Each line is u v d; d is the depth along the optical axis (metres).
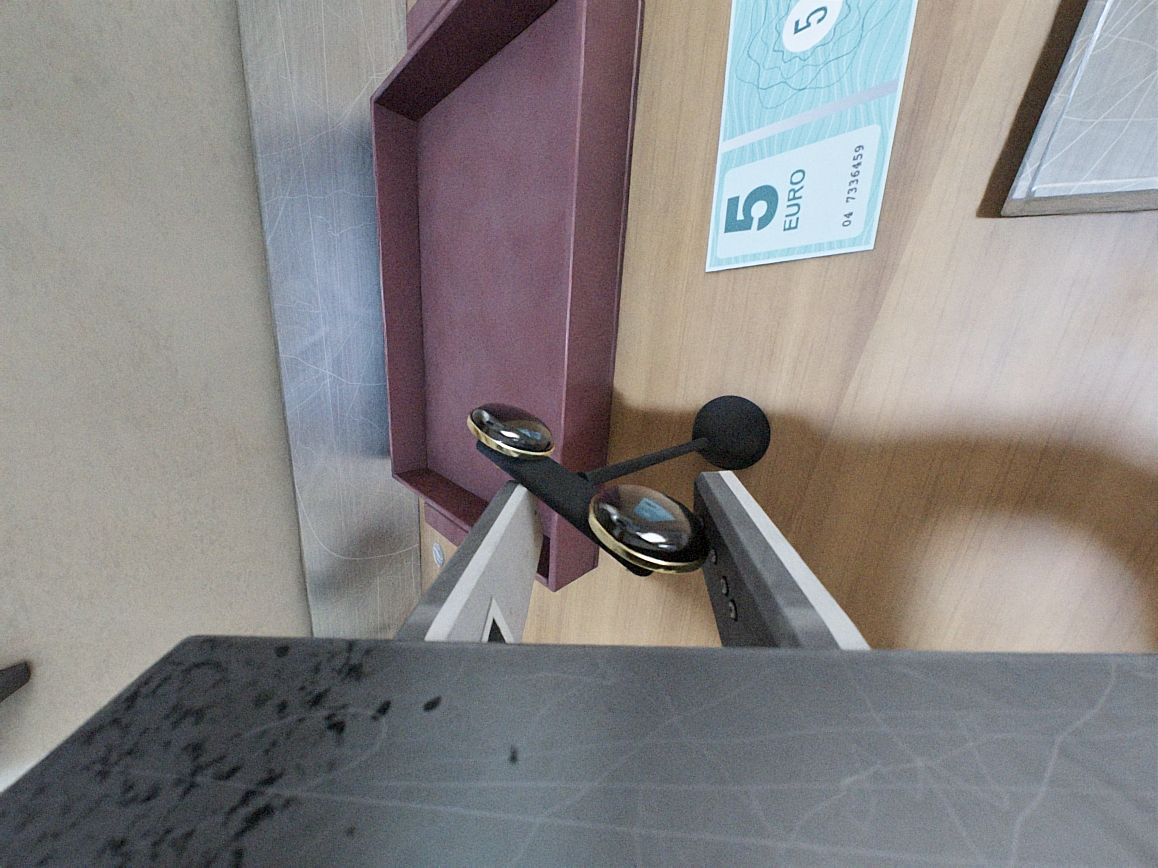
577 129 0.161
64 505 0.260
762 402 0.162
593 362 0.200
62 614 0.271
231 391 0.311
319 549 0.378
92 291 0.247
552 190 0.225
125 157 0.244
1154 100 0.087
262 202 0.287
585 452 0.211
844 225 0.134
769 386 0.159
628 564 0.071
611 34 0.163
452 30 0.226
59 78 0.219
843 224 0.134
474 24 0.221
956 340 0.118
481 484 0.329
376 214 0.323
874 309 0.132
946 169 0.115
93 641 0.286
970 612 0.124
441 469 0.381
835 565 0.150
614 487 0.081
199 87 0.259
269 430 0.336
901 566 0.136
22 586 0.255
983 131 0.109
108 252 0.248
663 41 0.171
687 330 0.182
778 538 0.061
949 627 0.128
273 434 0.339
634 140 0.188
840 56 0.129
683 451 0.135
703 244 0.171
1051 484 0.109
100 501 0.272
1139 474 0.098
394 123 0.315
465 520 0.287
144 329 0.268
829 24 0.129
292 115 0.287
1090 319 0.100
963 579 0.124
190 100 0.258
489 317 0.287
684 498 0.195
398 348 0.356
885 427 0.134
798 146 0.140
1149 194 0.084
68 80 0.222
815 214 0.139
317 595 0.387
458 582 0.058
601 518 0.072
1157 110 0.087
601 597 0.248
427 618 0.051
